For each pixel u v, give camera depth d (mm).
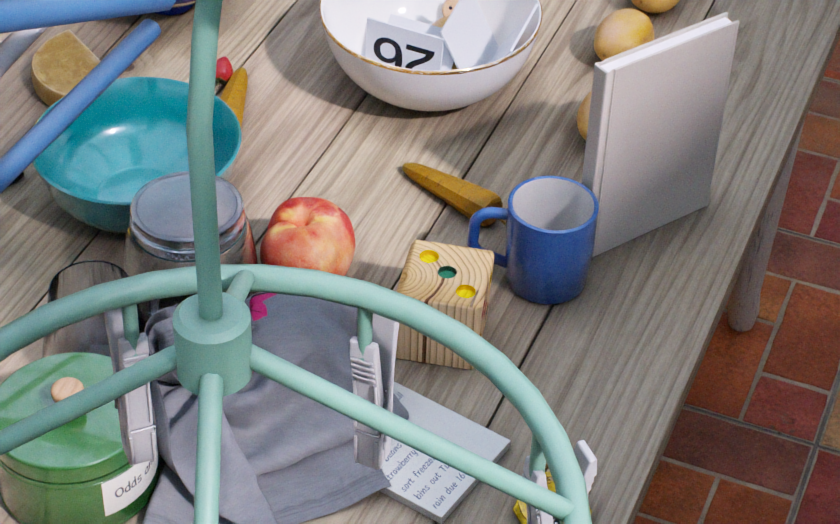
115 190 1770
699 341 1641
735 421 2625
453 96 1820
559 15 2034
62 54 1902
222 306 510
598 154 1637
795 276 2864
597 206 1635
